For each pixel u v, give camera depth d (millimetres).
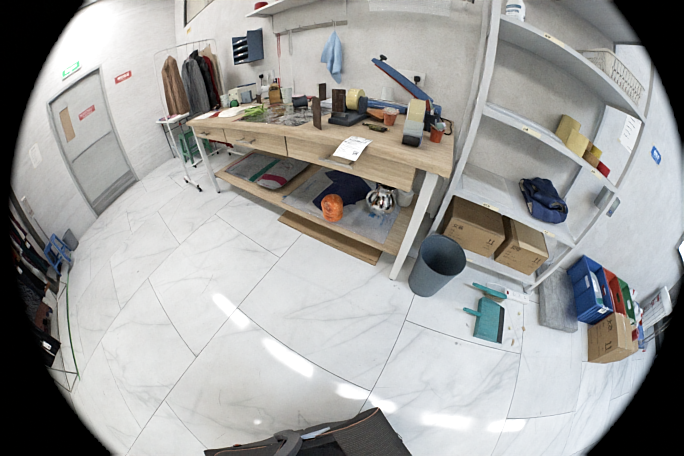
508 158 887
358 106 740
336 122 701
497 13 263
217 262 1053
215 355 640
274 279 1011
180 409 343
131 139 1500
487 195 787
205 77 1114
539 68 466
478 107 542
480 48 574
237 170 1482
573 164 613
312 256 1142
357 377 654
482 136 909
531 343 628
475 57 647
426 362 689
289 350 732
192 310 790
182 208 1416
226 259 1078
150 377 395
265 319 835
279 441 296
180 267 980
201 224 1285
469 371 615
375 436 326
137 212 1343
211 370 575
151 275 881
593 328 435
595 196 565
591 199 598
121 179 1549
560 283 803
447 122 885
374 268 1093
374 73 983
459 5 476
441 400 531
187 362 562
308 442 306
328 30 879
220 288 926
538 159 766
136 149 1644
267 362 672
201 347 650
